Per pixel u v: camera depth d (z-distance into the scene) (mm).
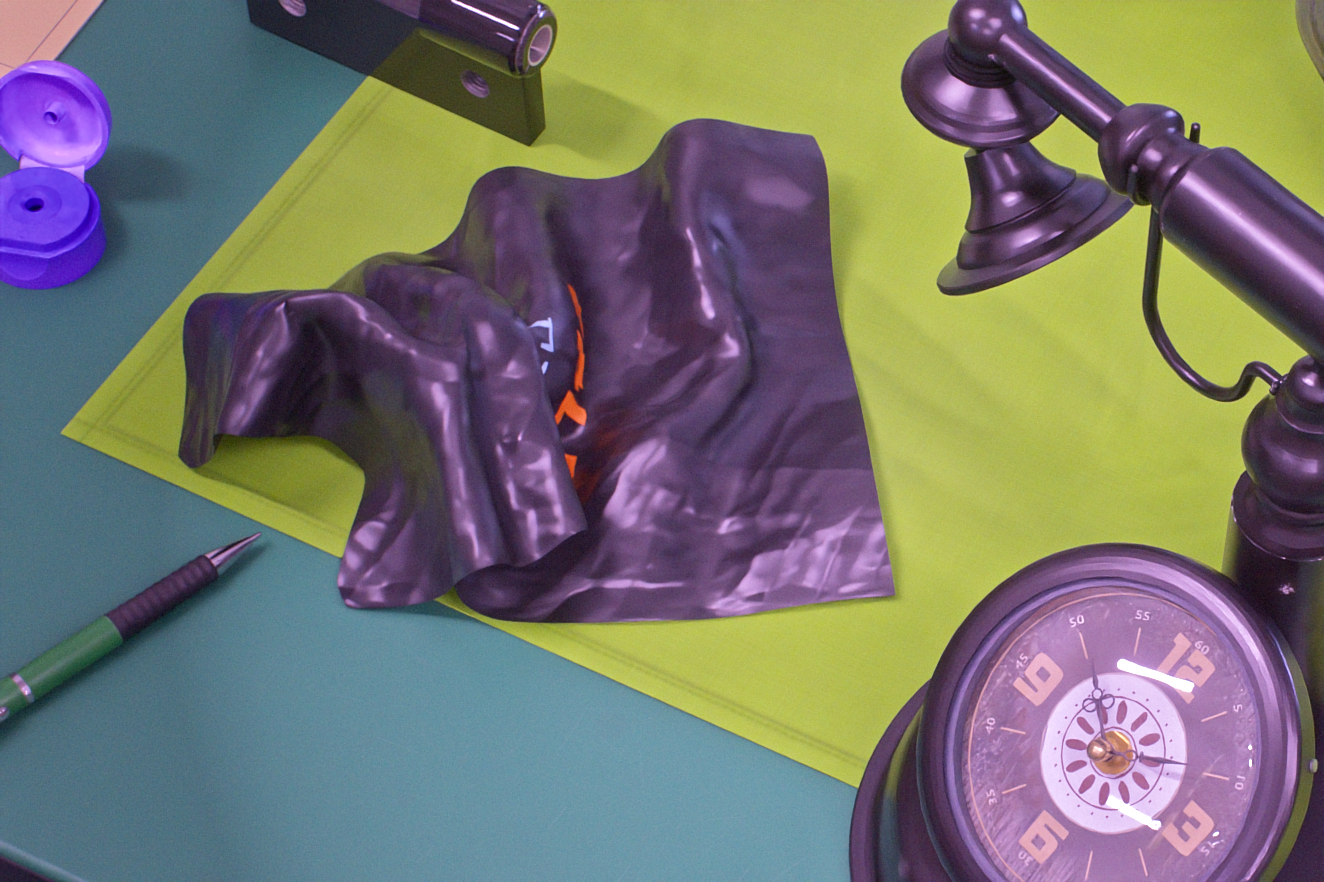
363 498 1105
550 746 1061
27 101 1156
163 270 1159
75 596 1082
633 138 1204
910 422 1139
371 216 1177
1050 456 1135
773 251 1160
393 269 1109
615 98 1214
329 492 1110
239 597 1086
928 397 1146
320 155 1191
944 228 1189
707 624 1089
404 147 1196
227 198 1179
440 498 1058
